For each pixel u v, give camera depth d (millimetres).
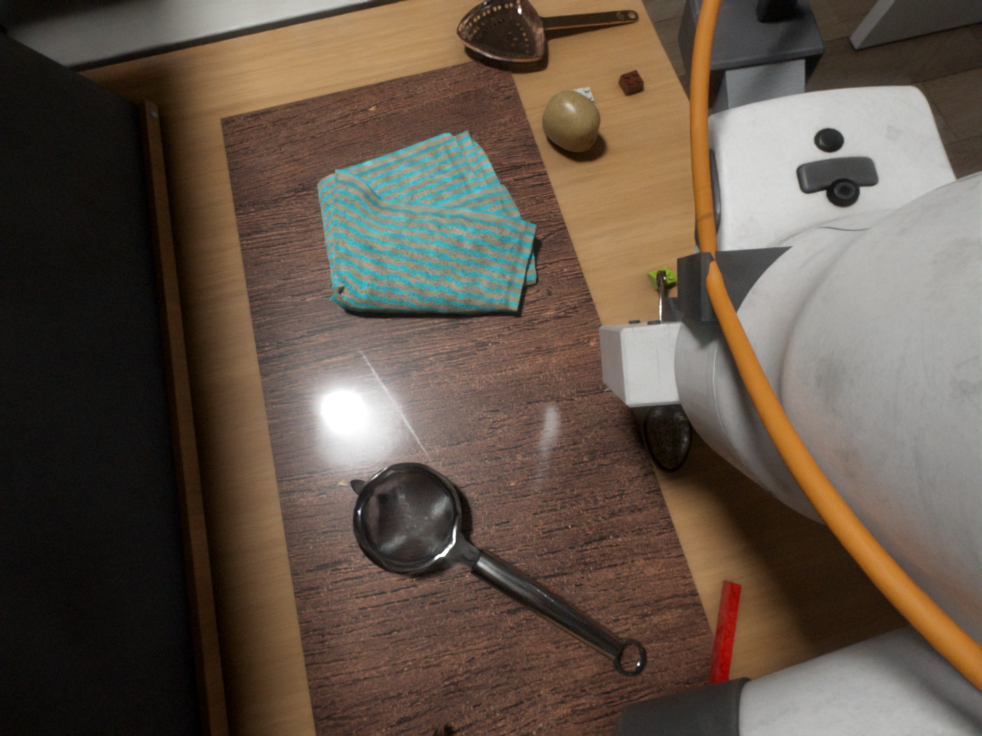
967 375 63
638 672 337
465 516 375
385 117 475
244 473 388
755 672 346
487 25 498
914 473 71
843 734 98
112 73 497
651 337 219
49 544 297
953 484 65
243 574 368
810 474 90
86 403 341
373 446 390
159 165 451
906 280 79
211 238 445
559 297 422
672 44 1427
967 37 1417
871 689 104
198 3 520
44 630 282
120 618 314
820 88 1377
